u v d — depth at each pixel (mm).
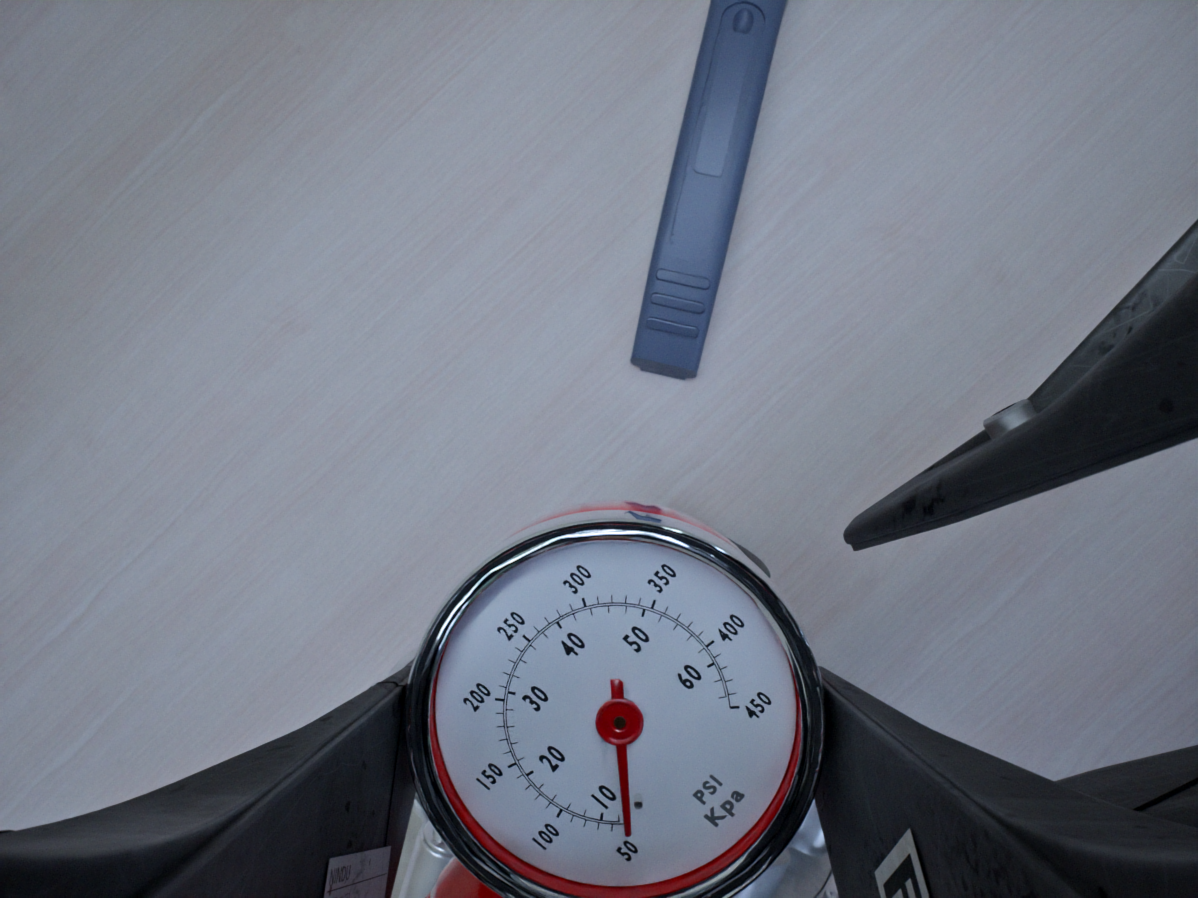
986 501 90
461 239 377
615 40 374
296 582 380
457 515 375
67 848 60
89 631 387
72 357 390
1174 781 102
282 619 380
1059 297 357
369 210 381
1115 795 105
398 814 127
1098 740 352
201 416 385
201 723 382
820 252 365
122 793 384
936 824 87
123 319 389
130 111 391
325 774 97
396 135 381
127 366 388
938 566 359
